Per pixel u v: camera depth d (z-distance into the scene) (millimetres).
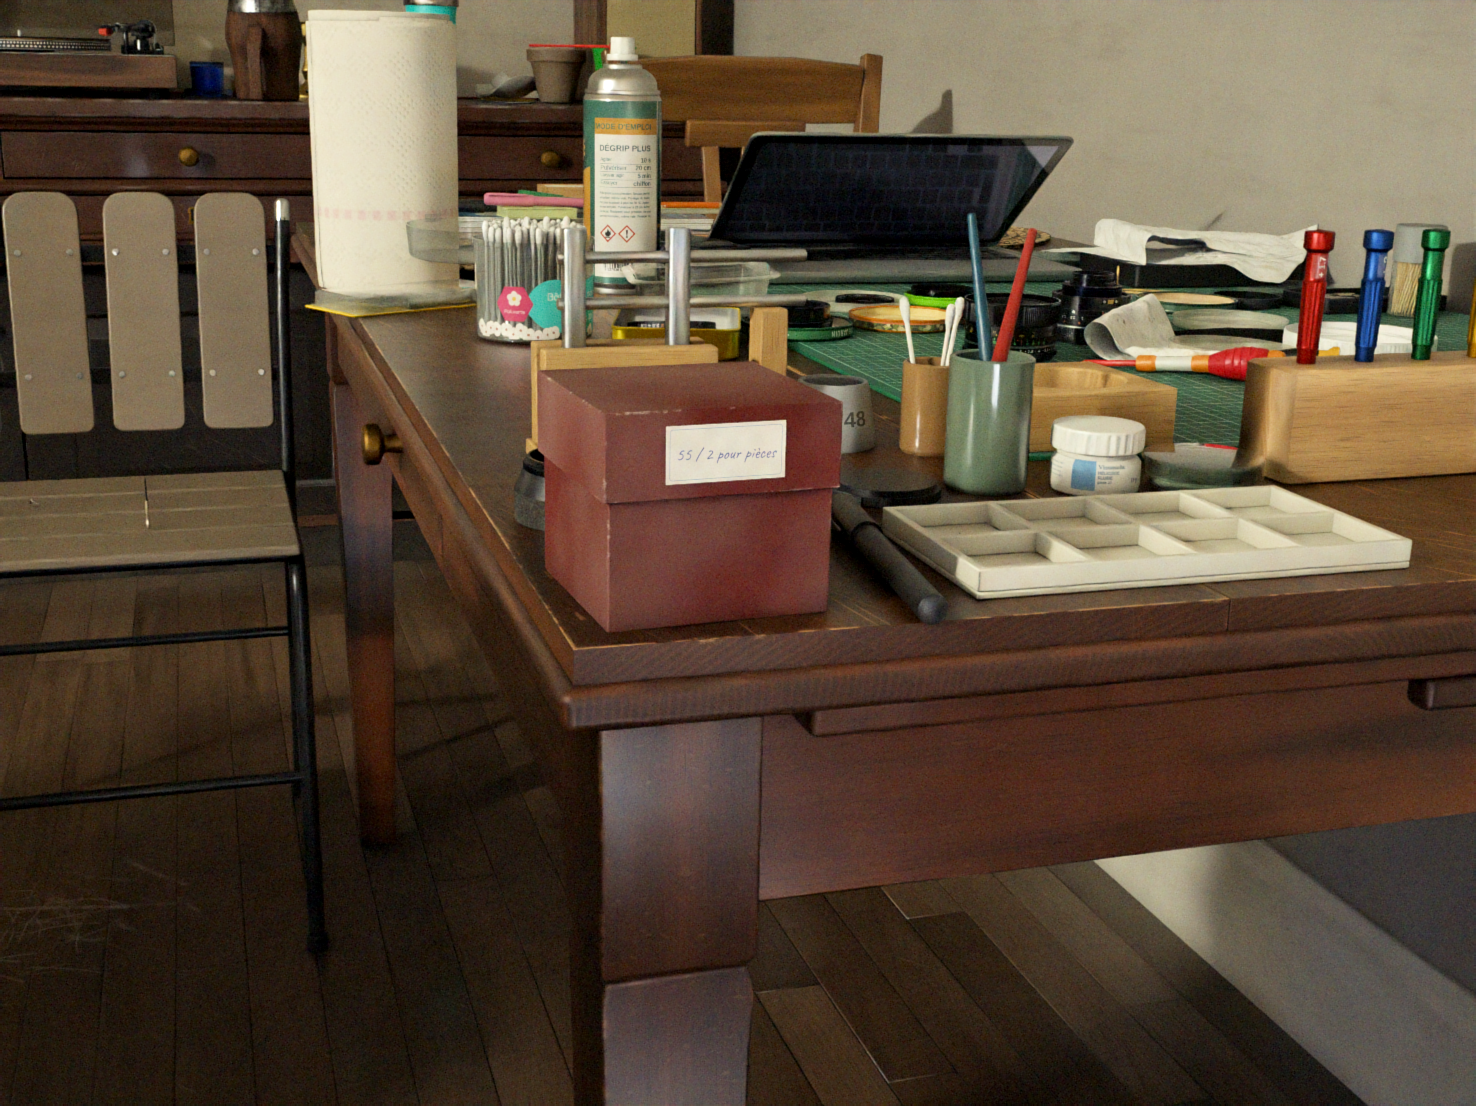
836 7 2866
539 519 732
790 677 609
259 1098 1626
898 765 726
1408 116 1539
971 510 746
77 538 1785
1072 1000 1830
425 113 1422
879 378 1092
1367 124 1593
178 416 2067
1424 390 855
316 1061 1688
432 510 1188
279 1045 1713
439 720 2561
